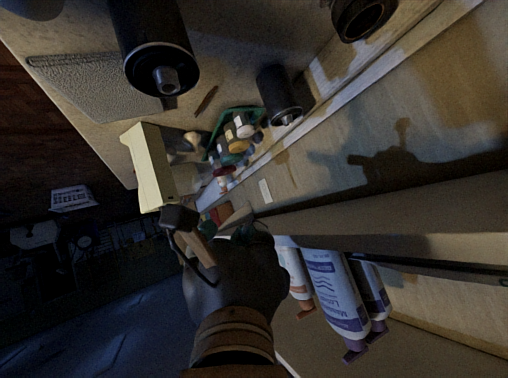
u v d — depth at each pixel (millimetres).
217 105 514
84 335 5110
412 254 161
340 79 411
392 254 176
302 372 420
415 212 211
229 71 407
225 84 443
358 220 260
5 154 1743
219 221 1282
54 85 289
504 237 115
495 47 259
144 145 464
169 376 2584
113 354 3502
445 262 174
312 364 431
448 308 377
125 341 4000
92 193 3481
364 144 442
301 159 633
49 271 7956
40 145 1779
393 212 241
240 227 247
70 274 9805
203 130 625
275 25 336
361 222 244
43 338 6019
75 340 4971
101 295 7768
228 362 113
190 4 262
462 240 131
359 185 477
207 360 117
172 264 9051
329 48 416
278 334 564
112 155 590
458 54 288
